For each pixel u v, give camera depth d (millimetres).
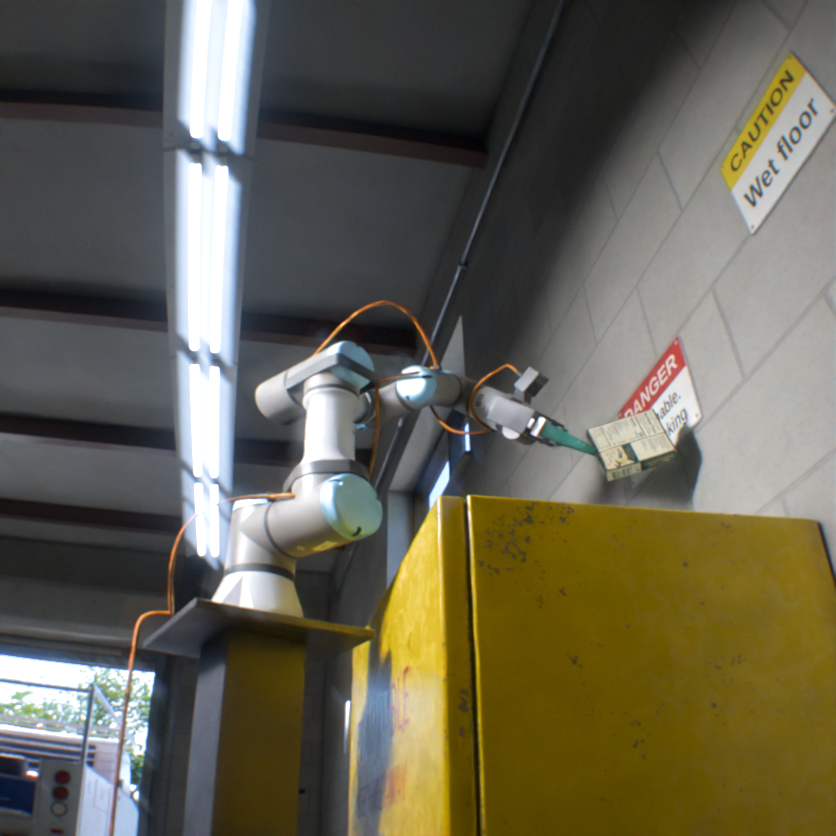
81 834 5206
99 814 6014
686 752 668
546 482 1824
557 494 1744
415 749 738
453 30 2516
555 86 2088
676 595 771
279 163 3022
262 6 2067
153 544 6181
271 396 1145
